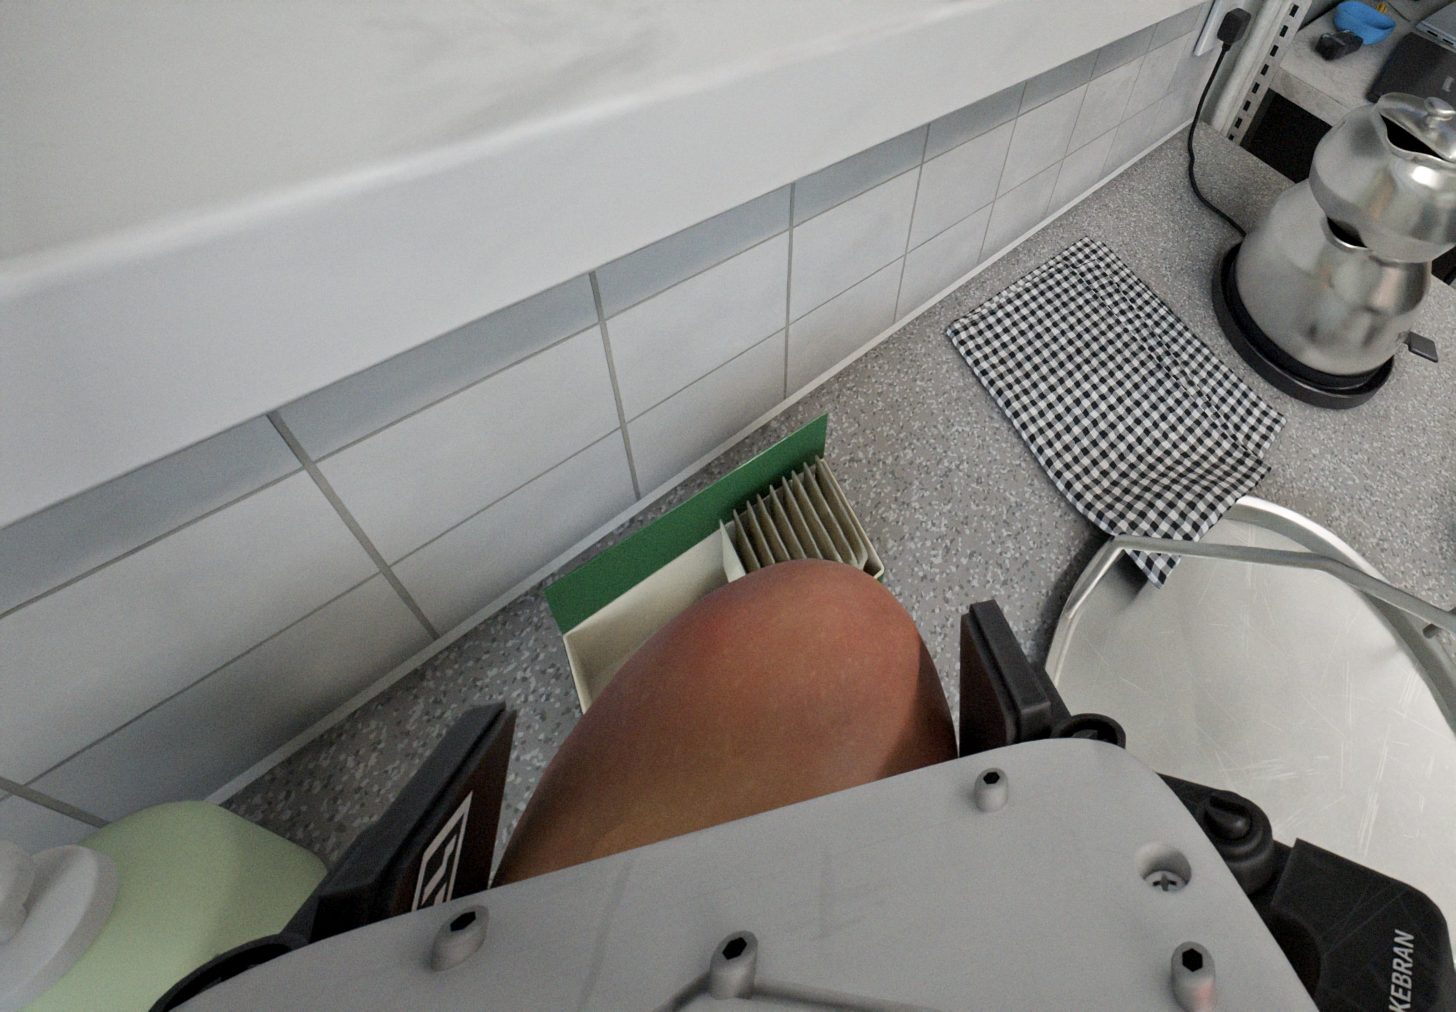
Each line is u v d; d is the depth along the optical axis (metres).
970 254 0.604
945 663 0.384
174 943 0.194
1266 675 0.415
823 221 0.408
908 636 0.126
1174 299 0.664
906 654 0.121
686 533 0.332
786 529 0.347
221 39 0.052
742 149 0.072
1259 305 0.611
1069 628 0.400
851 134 0.085
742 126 0.071
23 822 0.220
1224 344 0.633
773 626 0.115
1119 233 0.723
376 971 0.052
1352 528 0.513
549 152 0.056
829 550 0.344
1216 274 0.688
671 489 0.422
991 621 0.125
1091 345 0.589
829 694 0.106
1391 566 0.495
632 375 0.348
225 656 0.250
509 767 0.308
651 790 0.094
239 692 0.262
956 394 0.524
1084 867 0.061
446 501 0.295
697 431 0.418
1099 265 0.673
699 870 0.061
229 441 0.215
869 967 0.052
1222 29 0.790
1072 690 0.385
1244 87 1.003
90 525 0.195
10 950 0.168
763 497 0.369
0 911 0.159
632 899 0.058
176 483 0.208
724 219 0.342
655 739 0.099
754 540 0.345
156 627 0.225
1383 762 0.392
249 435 0.218
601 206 0.062
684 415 0.400
